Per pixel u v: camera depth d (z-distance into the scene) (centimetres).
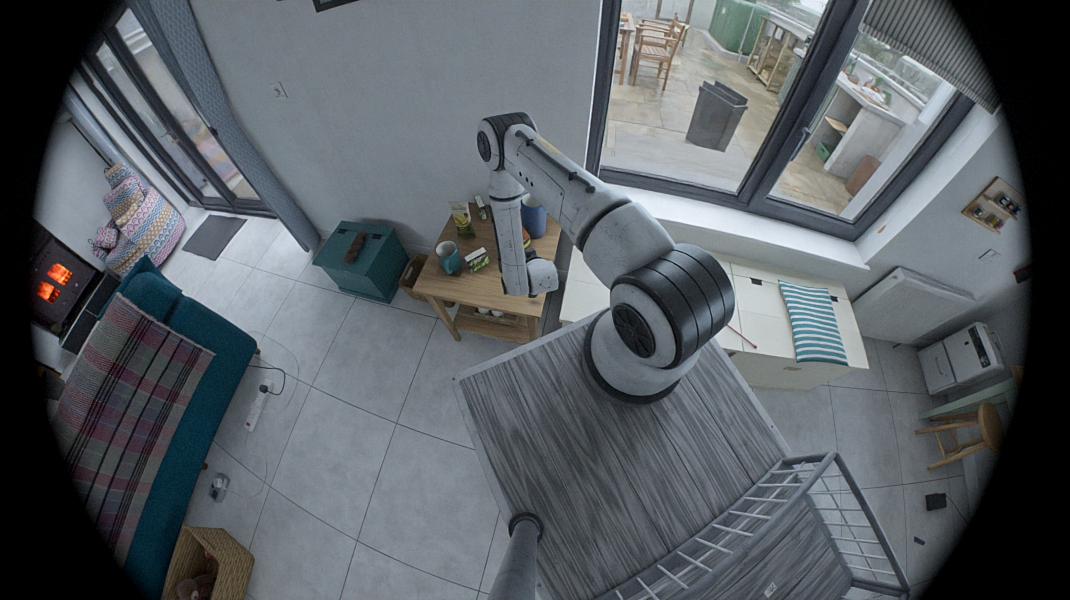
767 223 114.2
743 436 39.6
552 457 40.4
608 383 42.7
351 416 131.1
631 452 40.1
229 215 231.7
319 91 98.8
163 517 71.5
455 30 75.0
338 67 89.1
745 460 37.4
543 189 42.3
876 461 97.3
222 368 119.2
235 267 190.4
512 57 79.9
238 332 130.2
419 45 80.2
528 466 39.7
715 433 40.4
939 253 76.0
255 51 82.8
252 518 96.1
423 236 171.1
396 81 92.5
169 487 79.3
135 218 156.9
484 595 88.0
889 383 119.9
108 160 157.9
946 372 98.2
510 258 70.3
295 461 115.9
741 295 112.1
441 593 87.8
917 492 79.9
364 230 157.7
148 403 75.7
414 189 139.3
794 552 27.1
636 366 35.4
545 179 41.0
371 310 165.9
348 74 91.5
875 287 103.3
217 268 191.1
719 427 40.9
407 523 104.4
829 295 105.7
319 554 92.0
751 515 28.0
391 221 165.8
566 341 50.8
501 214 63.2
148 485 68.0
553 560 32.0
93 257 159.0
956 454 70.1
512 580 14.8
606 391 41.9
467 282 109.1
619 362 36.3
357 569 90.5
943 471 79.9
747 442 38.9
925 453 90.2
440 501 110.6
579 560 31.9
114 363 63.6
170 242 197.5
